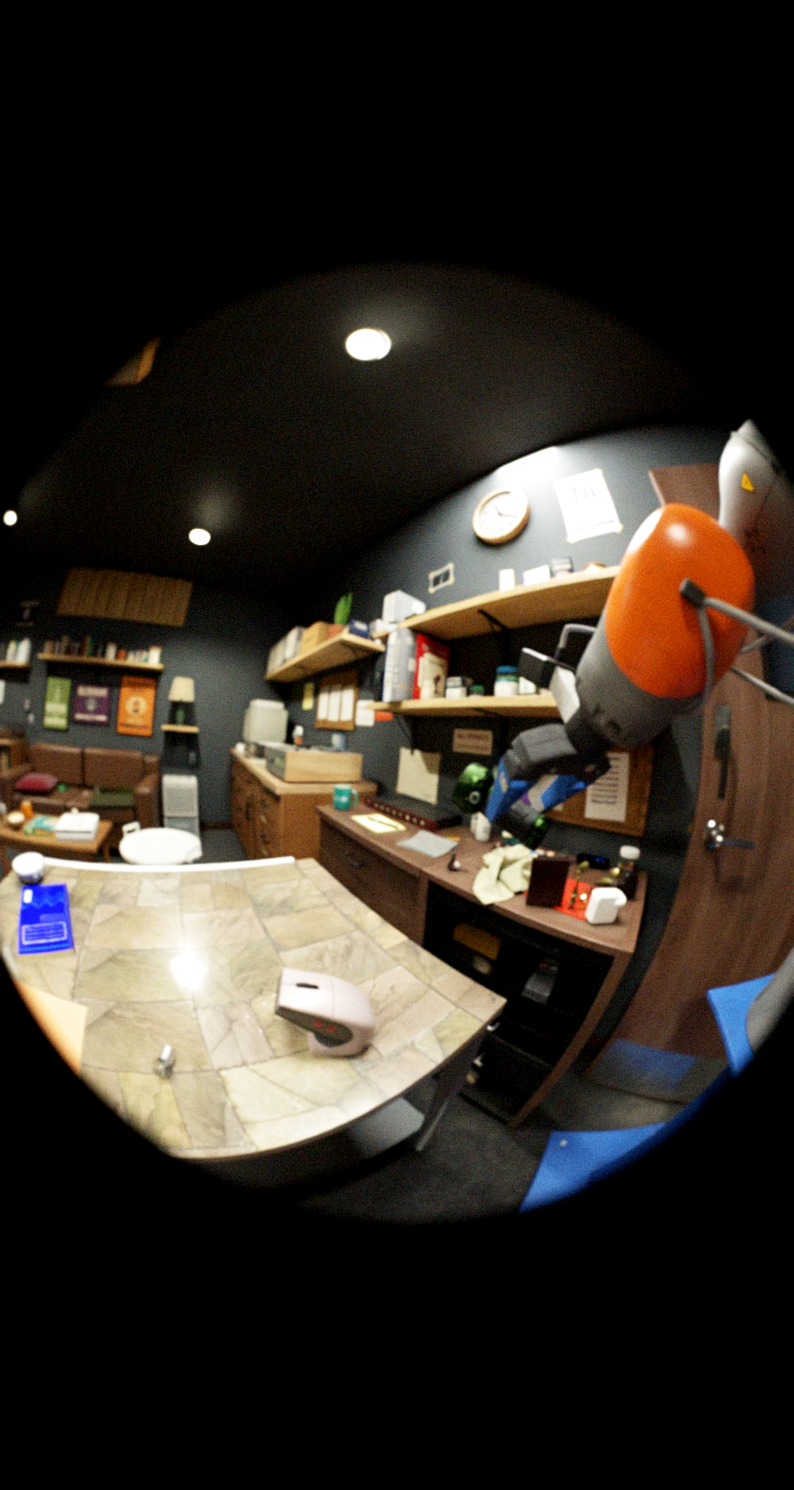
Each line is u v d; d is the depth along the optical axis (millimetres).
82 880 269
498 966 572
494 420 799
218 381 412
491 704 872
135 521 1120
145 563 1711
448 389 662
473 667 1224
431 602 1441
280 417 766
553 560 772
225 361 315
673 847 583
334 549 2068
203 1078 102
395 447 1053
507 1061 432
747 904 270
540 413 682
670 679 147
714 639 107
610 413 511
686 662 131
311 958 356
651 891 612
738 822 348
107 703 1750
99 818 1251
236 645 2711
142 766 1877
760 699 310
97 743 1694
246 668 2818
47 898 148
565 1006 401
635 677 168
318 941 401
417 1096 507
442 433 935
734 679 374
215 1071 118
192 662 2395
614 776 755
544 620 947
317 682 2473
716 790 413
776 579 61
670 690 151
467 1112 427
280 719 2646
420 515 1555
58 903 163
